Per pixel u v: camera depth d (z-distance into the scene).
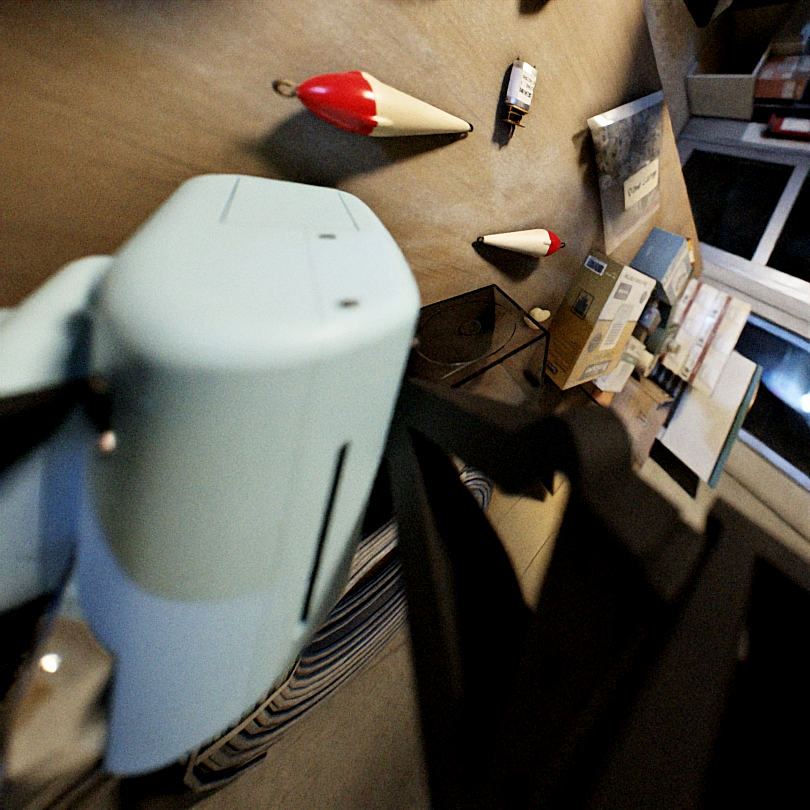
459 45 0.143
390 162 0.138
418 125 0.126
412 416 0.072
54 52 0.072
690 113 2.098
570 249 0.283
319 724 0.190
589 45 0.210
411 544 0.056
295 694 0.158
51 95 0.074
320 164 0.119
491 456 0.056
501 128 0.178
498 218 0.200
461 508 0.063
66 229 0.082
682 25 1.602
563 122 0.216
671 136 0.373
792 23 1.654
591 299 0.286
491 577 0.055
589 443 0.050
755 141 1.777
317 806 0.168
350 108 0.102
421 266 0.168
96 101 0.079
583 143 0.243
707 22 0.323
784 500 0.995
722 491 0.905
